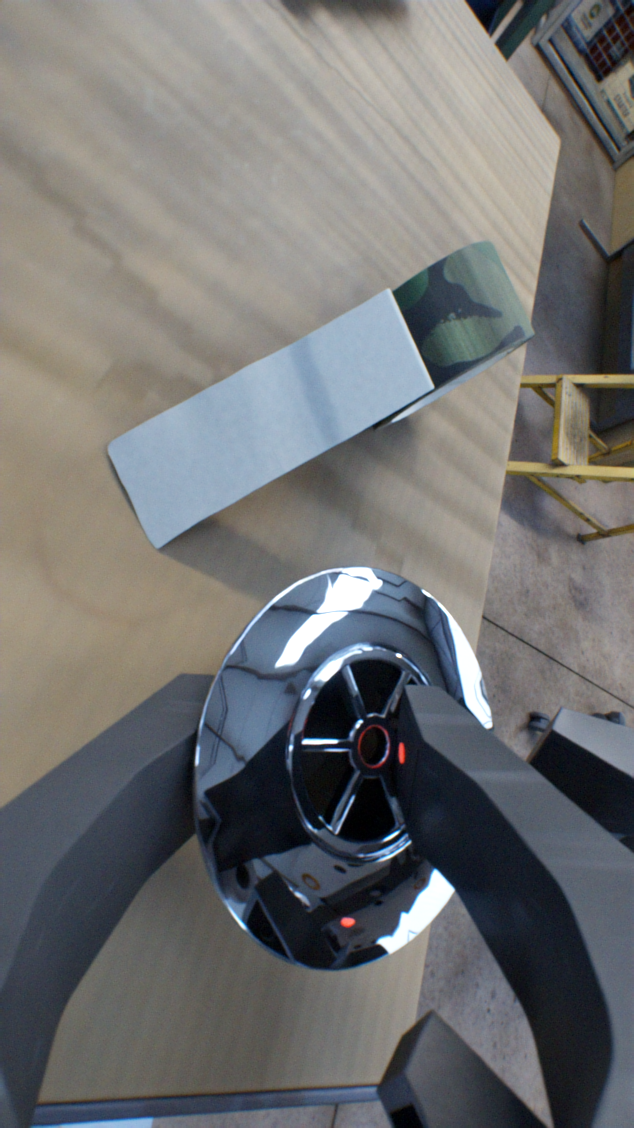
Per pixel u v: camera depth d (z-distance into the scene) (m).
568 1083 0.054
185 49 0.174
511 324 0.139
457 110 0.284
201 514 0.133
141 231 0.149
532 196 0.320
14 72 0.137
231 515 0.148
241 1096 0.119
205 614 0.137
